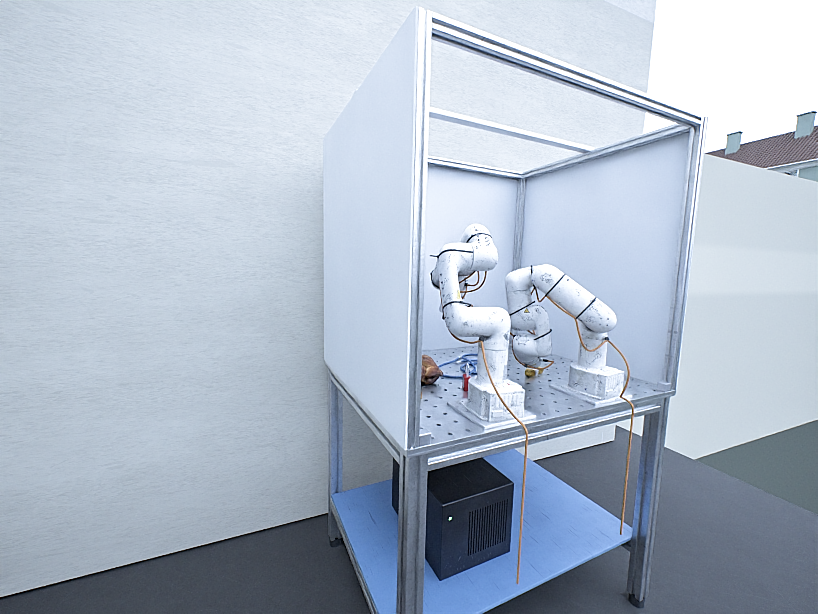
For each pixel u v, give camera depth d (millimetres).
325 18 1457
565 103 2001
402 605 830
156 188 1296
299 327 1556
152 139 1275
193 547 1501
